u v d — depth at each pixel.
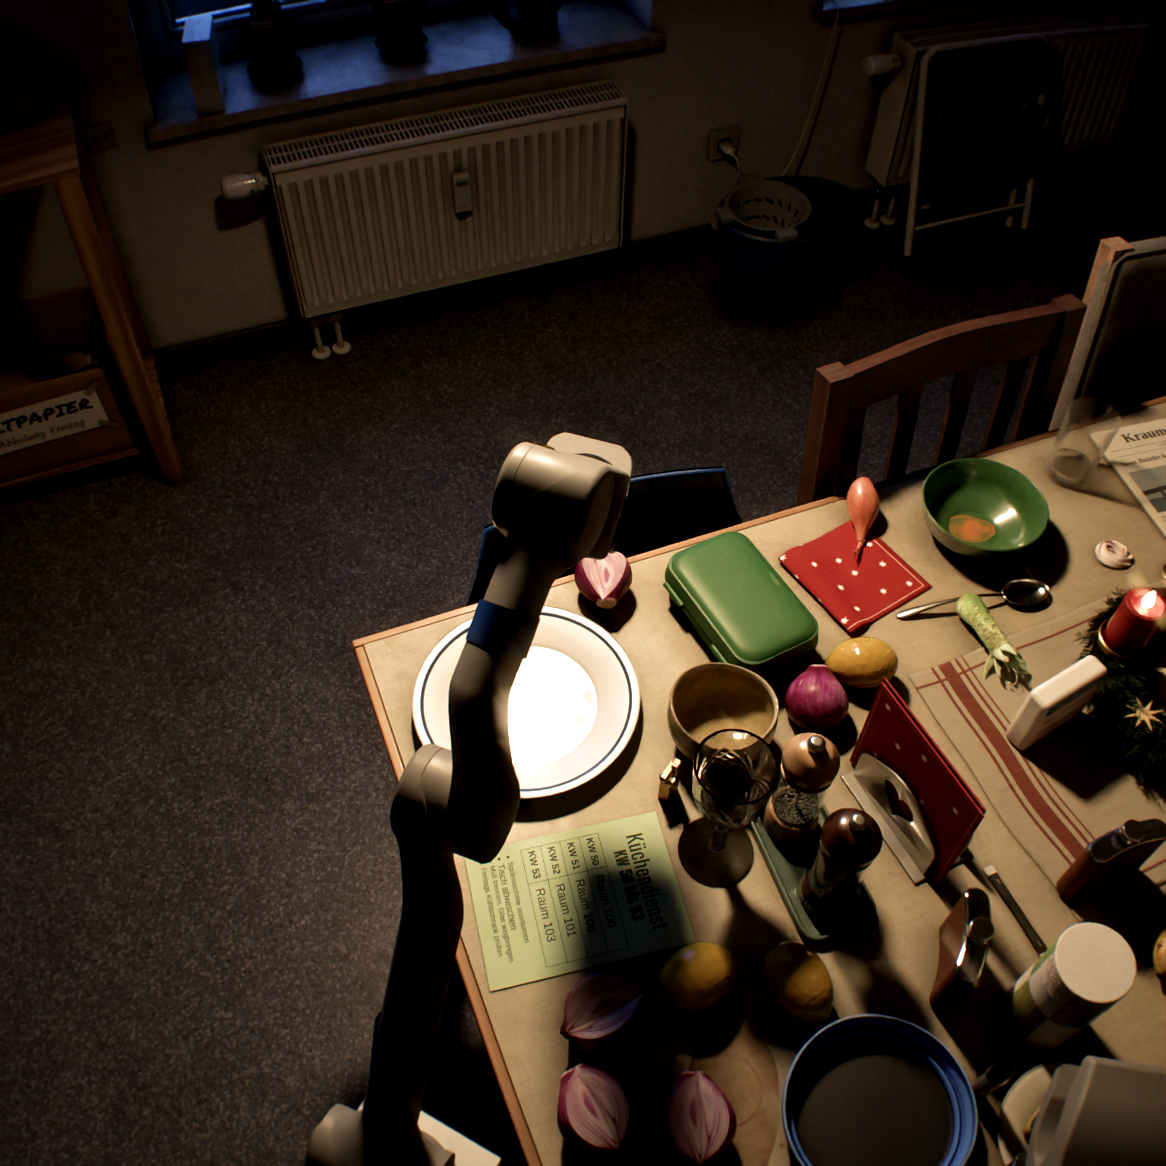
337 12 2.484
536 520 0.762
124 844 1.976
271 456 2.567
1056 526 1.509
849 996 1.117
